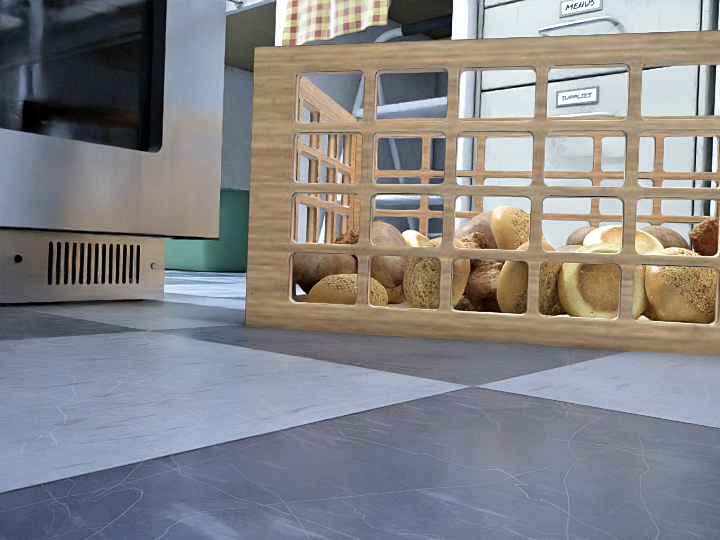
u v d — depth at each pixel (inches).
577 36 22.31
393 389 14.20
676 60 21.63
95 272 39.14
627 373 17.39
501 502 7.84
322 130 24.30
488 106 54.79
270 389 13.74
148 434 10.11
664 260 21.75
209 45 32.40
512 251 22.82
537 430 11.23
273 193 24.74
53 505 7.26
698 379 16.86
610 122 22.09
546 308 24.02
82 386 13.37
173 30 30.80
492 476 8.76
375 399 13.15
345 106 75.07
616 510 7.71
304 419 11.37
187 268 83.80
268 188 24.78
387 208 81.19
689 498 8.20
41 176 26.37
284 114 24.62
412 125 23.57
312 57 24.37
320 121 31.21
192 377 14.72
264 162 24.81
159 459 8.97
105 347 18.59
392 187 23.74
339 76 74.19
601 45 22.14
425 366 17.39
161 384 13.84
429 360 18.42
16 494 7.54
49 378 14.04
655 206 33.97
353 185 24.05
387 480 8.46
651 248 25.65
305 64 24.43
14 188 25.59
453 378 15.80
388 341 22.19
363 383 14.74
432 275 24.06
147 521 6.93
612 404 13.49
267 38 89.46
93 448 9.32
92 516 7.00
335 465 8.98
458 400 13.37
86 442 9.59
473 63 23.08
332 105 32.93
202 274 74.77
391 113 68.19
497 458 9.57
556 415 12.38
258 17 81.54
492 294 24.48
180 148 31.33
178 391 13.23
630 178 21.96
